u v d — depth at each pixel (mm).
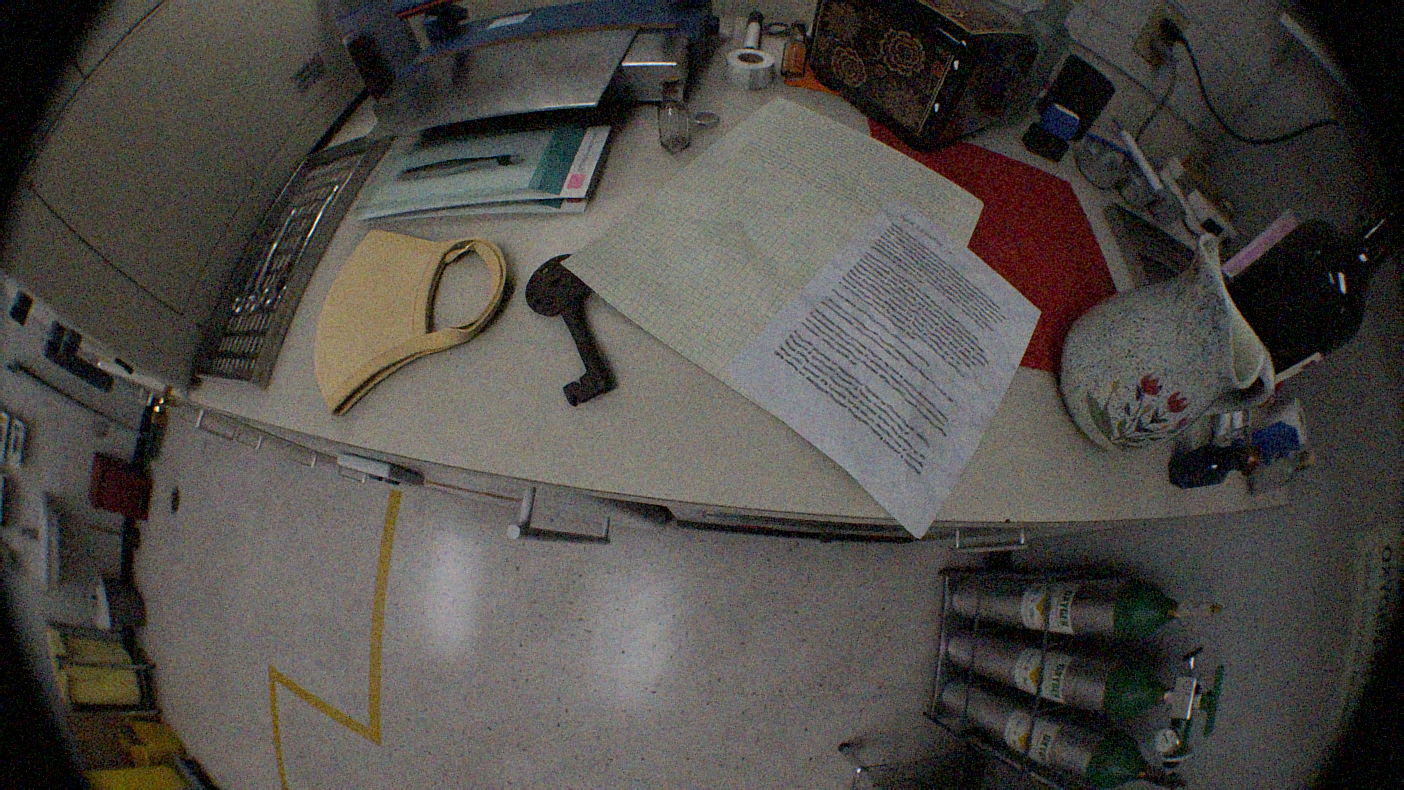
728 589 1038
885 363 242
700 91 339
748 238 274
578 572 1049
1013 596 723
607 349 248
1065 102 319
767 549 1071
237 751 679
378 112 301
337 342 237
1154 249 299
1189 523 410
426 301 253
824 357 244
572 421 234
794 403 235
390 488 1111
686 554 1068
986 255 275
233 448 1137
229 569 969
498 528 1083
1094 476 219
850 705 927
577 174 283
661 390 239
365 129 355
